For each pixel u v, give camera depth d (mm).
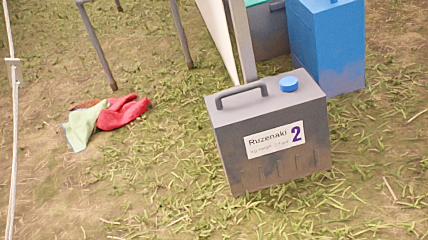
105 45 2284
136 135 1529
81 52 2274
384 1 1949
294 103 1056
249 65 1168
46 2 3150
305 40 1436
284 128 1082
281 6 1643
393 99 1363
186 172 1309
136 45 2197
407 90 1397
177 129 1507
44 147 1602
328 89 1438
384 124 1289
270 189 1162
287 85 1090
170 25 2275
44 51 2390
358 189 1110
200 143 1407
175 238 1110
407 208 1035
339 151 1229
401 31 1704
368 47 1666
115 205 1262
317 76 1414
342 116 1362
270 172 1152
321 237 1017
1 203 1391
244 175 1138
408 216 1017
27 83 2095
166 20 2371
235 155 1101
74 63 2165
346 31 1338
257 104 1088
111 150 1485
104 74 2001
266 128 1073
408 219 1010
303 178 1181
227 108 1104
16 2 3269
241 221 1106
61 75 2091
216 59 1877
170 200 1203
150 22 2416
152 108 1661
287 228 1057
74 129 1614
